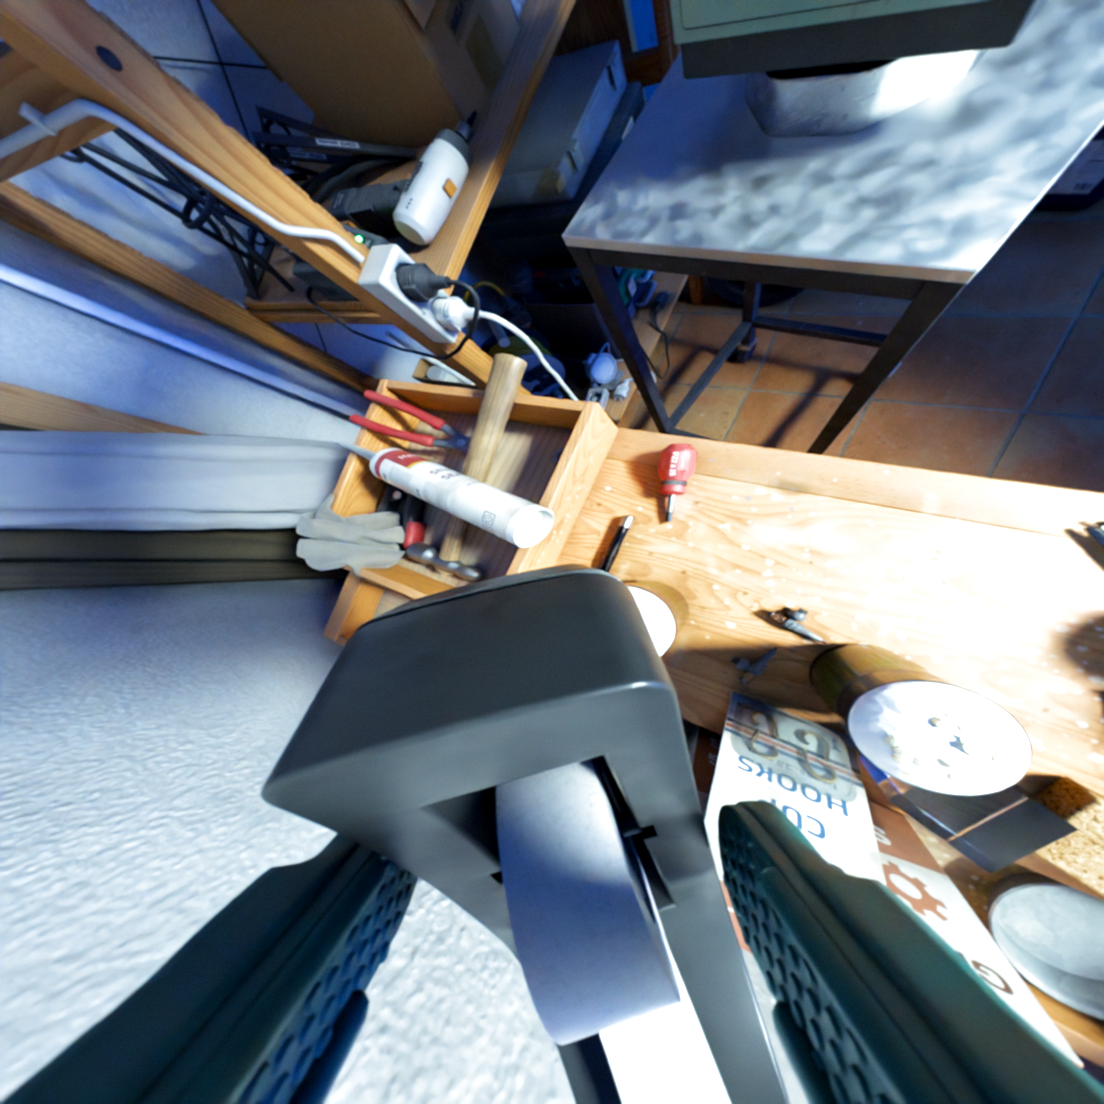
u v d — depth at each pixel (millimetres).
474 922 243
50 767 272
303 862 58
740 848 71
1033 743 257
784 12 269
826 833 217
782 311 1152
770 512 334
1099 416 867
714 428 1192
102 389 594
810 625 314
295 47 427
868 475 309
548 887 57
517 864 59
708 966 86
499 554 429
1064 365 898
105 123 270
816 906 51
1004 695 265
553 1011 52
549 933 54
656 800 66
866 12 256
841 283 344
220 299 624
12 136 289
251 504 561
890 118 316
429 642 62
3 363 514
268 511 591
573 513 391
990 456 932
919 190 303
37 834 228
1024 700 261
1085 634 253
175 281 575
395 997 198
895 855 238
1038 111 279
